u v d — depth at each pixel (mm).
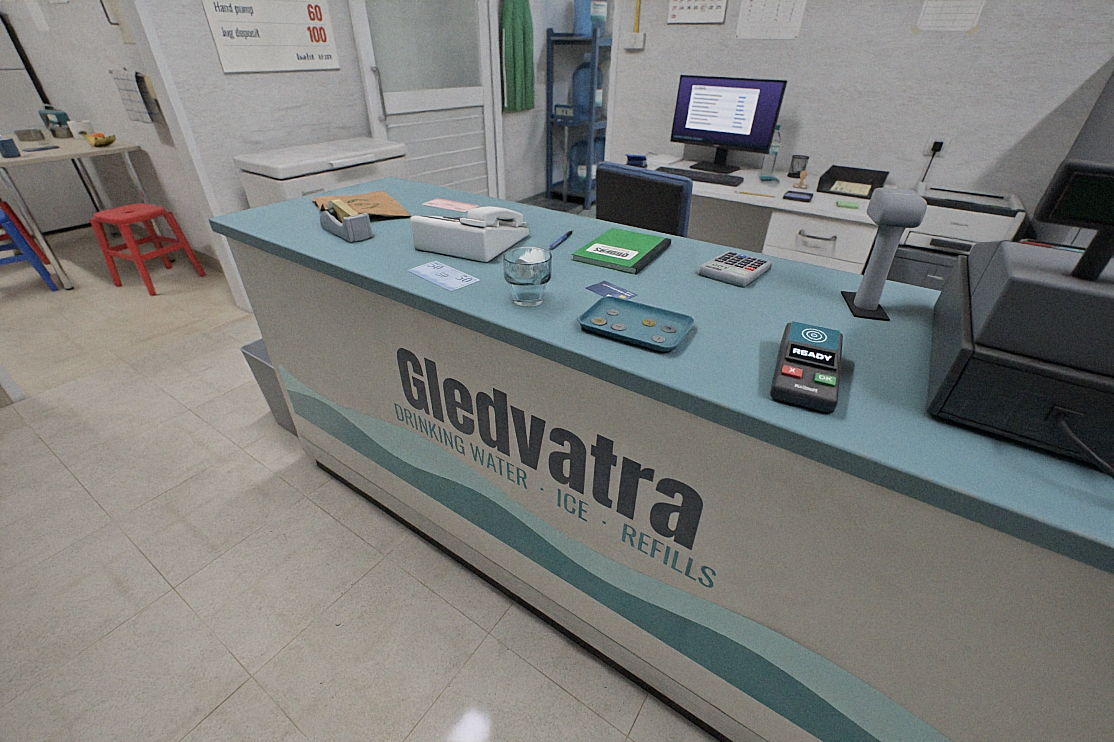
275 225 1221
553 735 1096
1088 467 553
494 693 1165
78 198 3805
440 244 1056
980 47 2018
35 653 1225
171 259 3335
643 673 1104
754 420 624
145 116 2609
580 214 4399
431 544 1506
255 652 1235
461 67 3400
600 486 891
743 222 2699
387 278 961
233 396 2109
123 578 1397
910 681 699
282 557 1461
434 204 1391
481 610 1334
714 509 761
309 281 1154
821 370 653
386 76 2810
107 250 2875
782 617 784
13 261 2781
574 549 1034
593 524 957
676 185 1735
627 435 794
